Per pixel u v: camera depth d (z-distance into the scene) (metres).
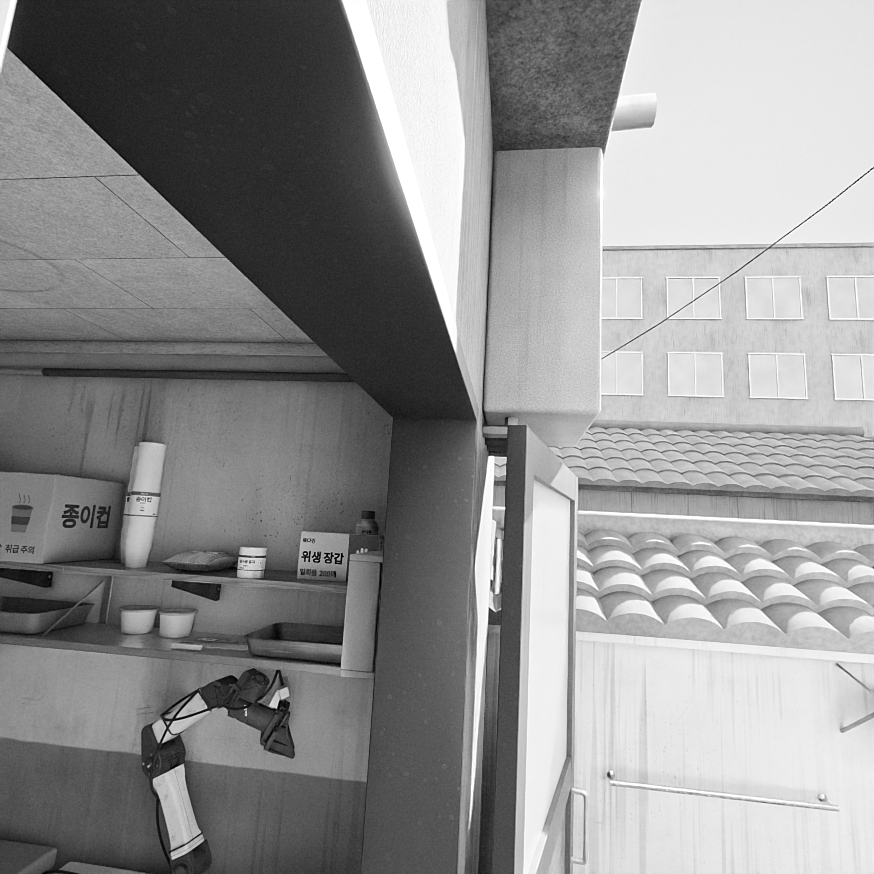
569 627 1.645
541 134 1.174
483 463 1.247
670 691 1.805
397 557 0.952
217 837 1.620
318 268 0.425
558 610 1.444
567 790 1.492
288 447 1.806
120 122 0.278
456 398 0.821
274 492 1.785
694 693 1.795
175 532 1.804
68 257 1.319
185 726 1.457
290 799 1.612
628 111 1.415
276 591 1.727
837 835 1.677
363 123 0.269
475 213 0.829
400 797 0.883
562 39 0.947
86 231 1.191
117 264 1.342
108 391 1.928
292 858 1.583
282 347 1.856
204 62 0.238
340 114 0.264
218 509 1.799
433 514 0.957
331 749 1.622
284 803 1.613
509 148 1.223
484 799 1.819
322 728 1.636
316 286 0.458
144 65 0.241
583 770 1.797
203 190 0.332
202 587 1.648
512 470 0.961
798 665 1.771
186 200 0.343
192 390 1.887
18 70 0.760
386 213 0.345
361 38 0.231
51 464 1.906
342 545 1.505
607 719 1.814
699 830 1.725
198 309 1.605
